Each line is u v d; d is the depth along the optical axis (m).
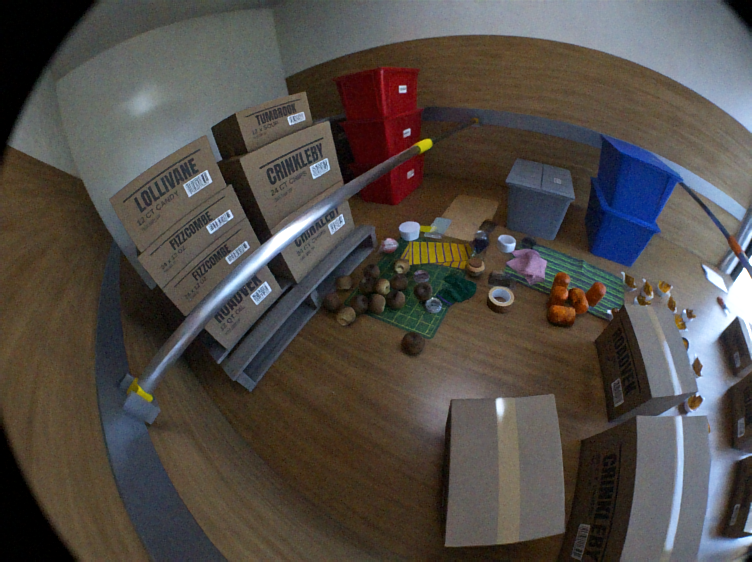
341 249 1.183
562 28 0.725
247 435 0.691
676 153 0.835
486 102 1.404
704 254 1.061
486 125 1.541
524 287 1.080
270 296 0.948
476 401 0.481
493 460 0.389
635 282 1.023
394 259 1.287
